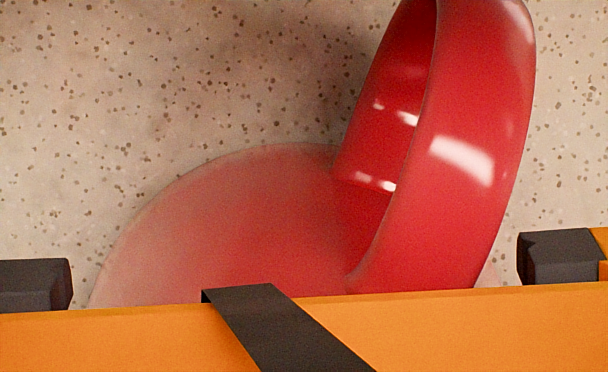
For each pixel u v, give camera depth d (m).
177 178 0.277
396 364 0.141
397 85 0.256
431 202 0.191
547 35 0.271
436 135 0.191
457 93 0.193
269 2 0.269
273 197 0.240
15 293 0.194
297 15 0.270
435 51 0.198
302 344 0.120
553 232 0.206
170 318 0.155
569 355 0.141
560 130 0.276
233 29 0.270
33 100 0.272
